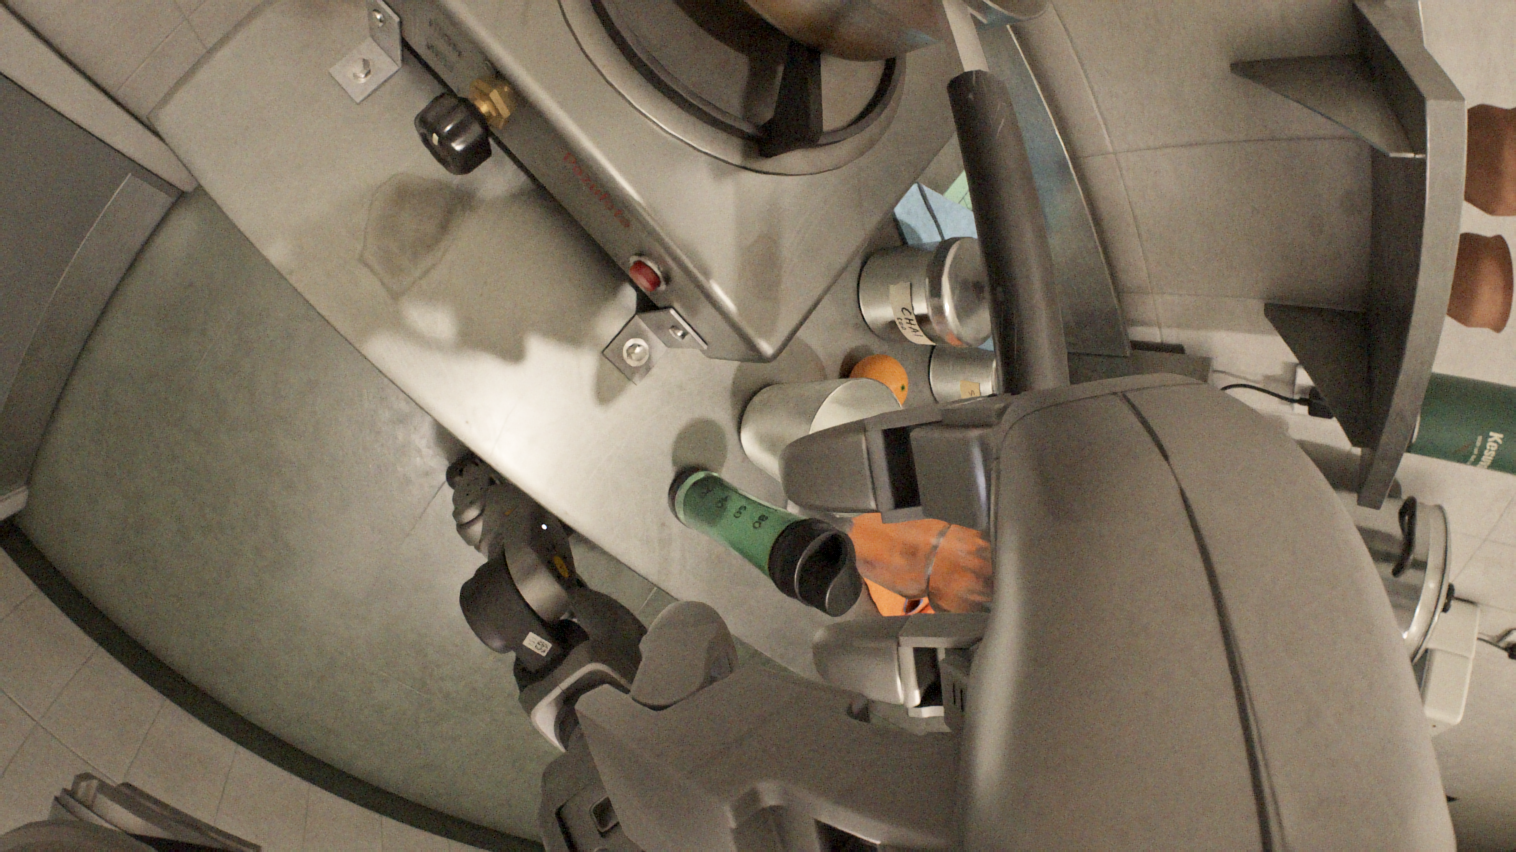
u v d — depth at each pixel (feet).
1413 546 0.854
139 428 1.902
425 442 3.195
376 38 0.650
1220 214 1.273
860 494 0.415
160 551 2.032
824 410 1.321
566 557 1.779
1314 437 1.506
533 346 0.975
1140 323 1.917
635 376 1.094
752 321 0.846
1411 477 1.112
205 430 2.236
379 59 0.678
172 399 2.057
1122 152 1.396
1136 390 0.179
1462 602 0.980
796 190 0.856
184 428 2.133
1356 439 0.885
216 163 0.545
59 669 1.025
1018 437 0.189
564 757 1.146
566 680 1.431
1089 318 1.978
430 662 3.330
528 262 0.942
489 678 3.615
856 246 0.949
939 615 0.435
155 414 1.980
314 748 2.750
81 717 1.008
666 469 1.180
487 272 0.900
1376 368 0.822
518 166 0.893
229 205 0.582
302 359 2.620
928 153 1.031
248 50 0.518
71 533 1.512
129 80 0.884
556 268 0.976
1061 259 1.847
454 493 2.608
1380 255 0.736
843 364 1.430
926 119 1.017
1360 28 0.458
